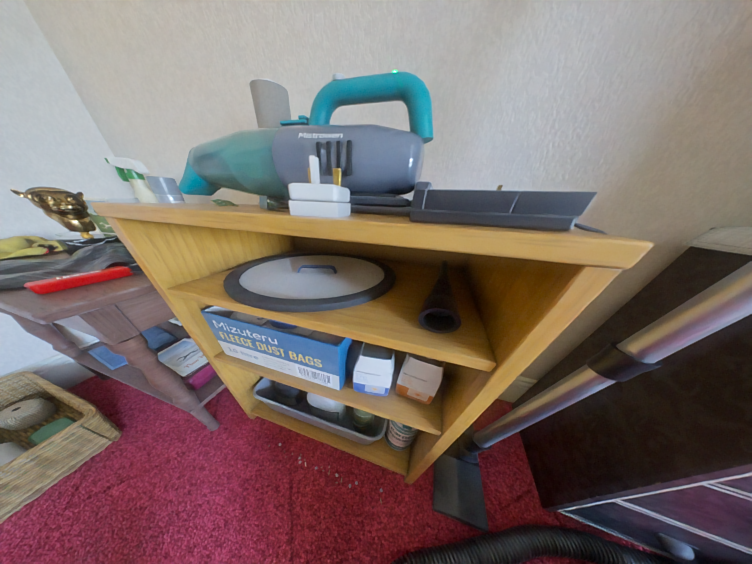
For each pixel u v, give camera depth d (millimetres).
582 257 106
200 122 468
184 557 349
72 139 538
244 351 363
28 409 513
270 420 531
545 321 136
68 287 271
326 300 255
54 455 409
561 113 294
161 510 400
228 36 363
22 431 515
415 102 196
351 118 375
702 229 316
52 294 259
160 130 512
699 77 245
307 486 443
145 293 298
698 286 287
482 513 400
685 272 307
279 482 447
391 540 377
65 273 316
